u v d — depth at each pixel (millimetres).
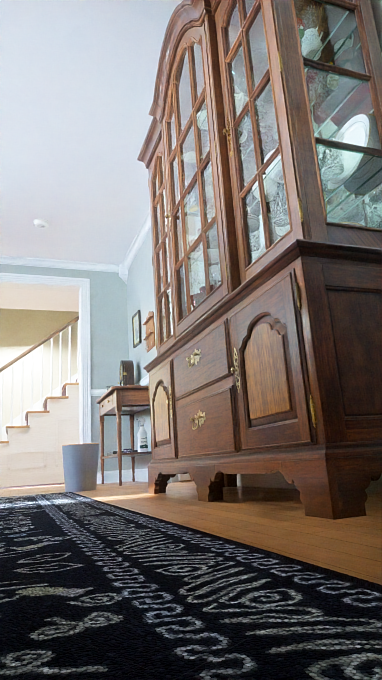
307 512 1062
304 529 873
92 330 5025
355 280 1191
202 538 816
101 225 4381
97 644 354
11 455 6026
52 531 1053
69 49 2532
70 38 2468
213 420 1612
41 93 2812
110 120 3068
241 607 420
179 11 2038
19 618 431
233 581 512
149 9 2340
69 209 4077
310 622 371
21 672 313
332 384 1085
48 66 2629
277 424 1220
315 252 1160
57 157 3393
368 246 1278
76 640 366
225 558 636
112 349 5045
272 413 1242
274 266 1248
